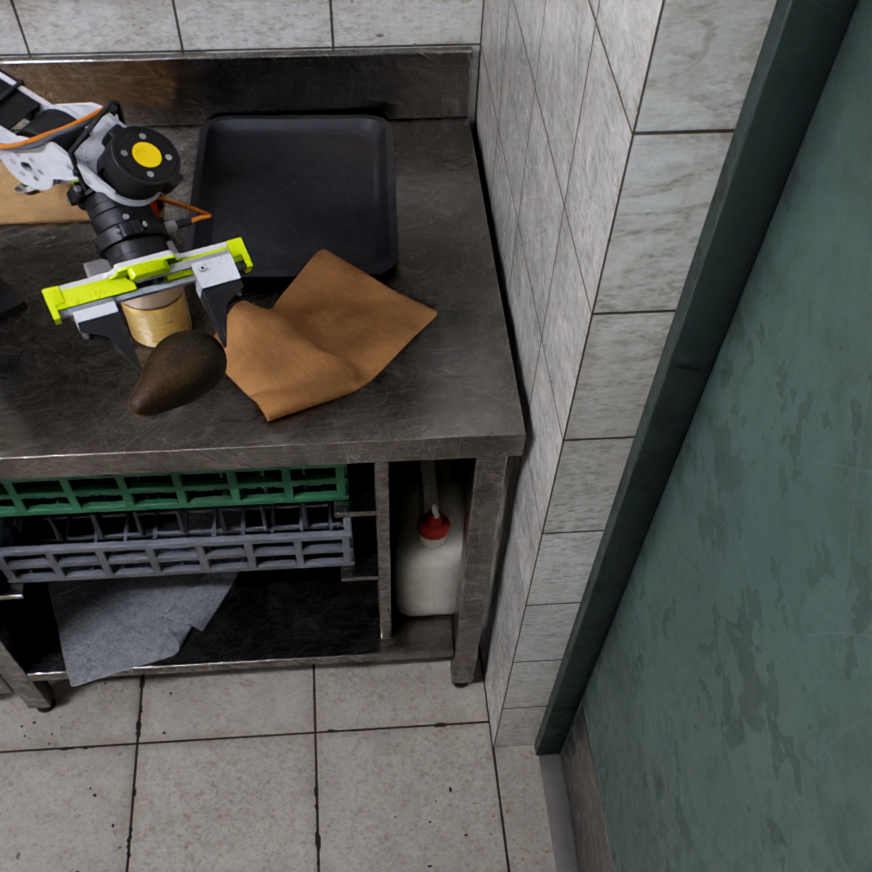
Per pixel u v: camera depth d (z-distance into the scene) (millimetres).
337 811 1830
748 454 883
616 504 1183
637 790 1330
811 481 763
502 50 1329
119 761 1875
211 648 1807
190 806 1830
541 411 1202
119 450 1215
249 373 1278
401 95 1563
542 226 1129
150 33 1467
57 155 956
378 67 1520
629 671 1335
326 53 1497
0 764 1867
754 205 801
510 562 1533
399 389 1279
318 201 1479
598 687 1524
